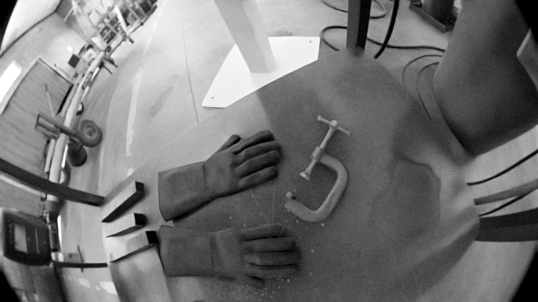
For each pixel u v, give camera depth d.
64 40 2.685
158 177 0.401
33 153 0.717
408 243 0.216
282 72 0.713
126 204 0.425
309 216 0.287
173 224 0.372
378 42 0.637
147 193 0.433
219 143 0.417
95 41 2.729
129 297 0.309
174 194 0.369
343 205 0.290
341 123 0.349
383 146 0.304
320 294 0.233
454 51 0.268
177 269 0.296
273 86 0.436
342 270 0.242
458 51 0.240
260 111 0.418
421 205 0.234
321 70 0.415
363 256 0.241
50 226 0.387
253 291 0.267
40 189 0.211
